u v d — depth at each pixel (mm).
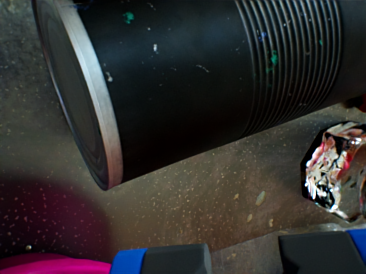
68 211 244
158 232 282
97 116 134
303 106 197
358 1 183
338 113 341
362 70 199
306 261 50
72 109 198
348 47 185
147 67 140
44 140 225
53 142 228
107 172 161
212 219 304
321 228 372
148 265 55
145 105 142
